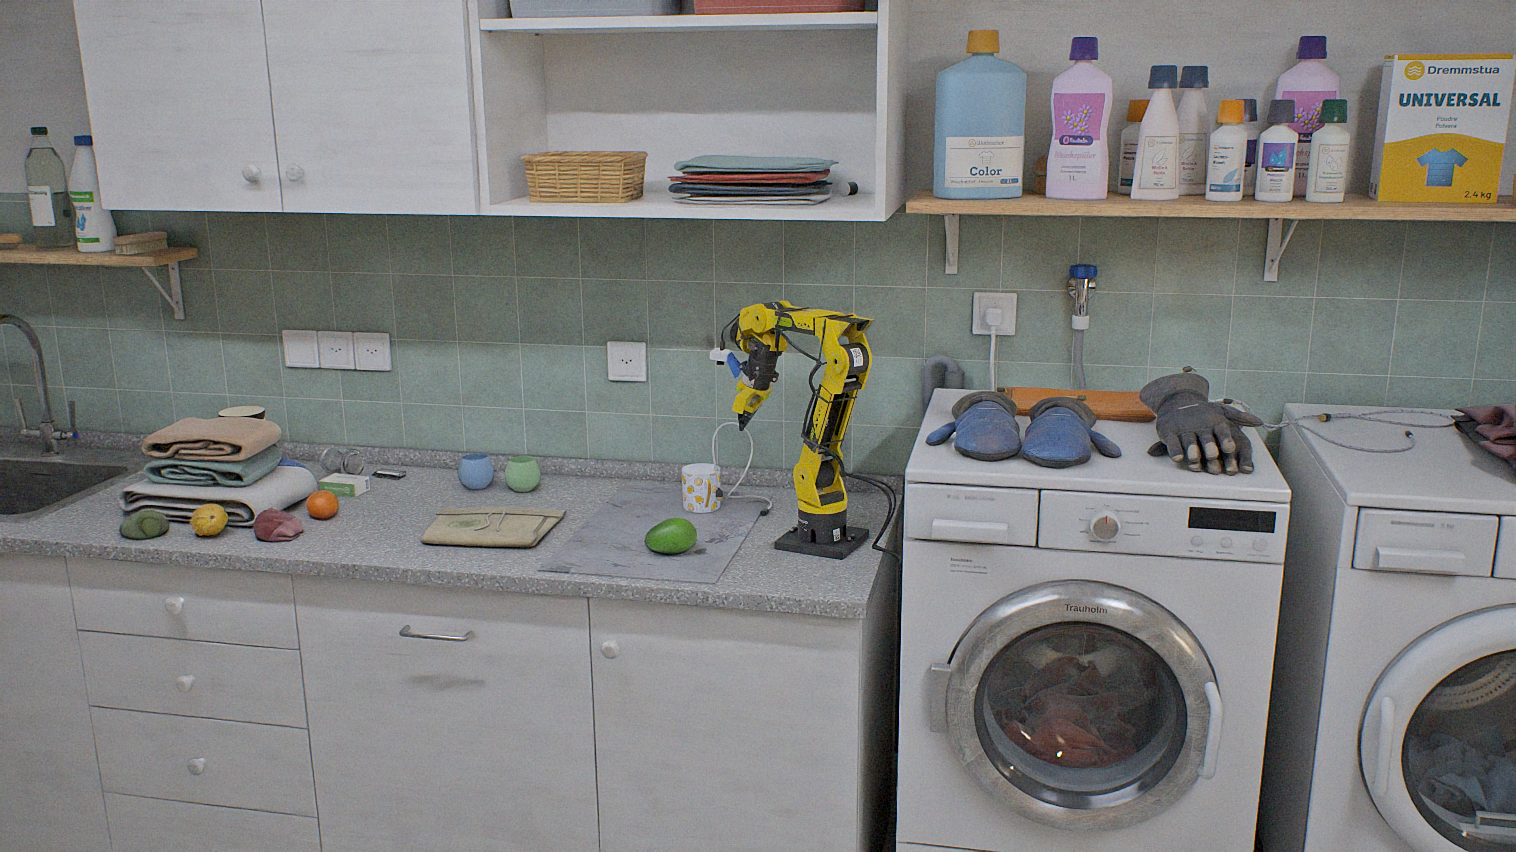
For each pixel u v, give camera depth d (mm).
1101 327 2644
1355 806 2144
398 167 2510
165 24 2535
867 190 2672
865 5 2577
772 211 2399
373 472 3014
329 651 2543
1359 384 2567
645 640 2388
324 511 2683
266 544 2558
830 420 2480
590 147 2772
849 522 2652
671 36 2674
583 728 2466
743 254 2762
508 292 2899
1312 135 2309
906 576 2206
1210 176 2354
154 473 2727
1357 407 2515
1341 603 2061
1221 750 2168
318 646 2546
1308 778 2183
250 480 2680
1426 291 2496
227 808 2700
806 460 2488
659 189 2764
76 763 2756
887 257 2699
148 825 2758
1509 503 1967
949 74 2367
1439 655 2006
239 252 3015
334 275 2979
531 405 2959
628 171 2516
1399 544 2015
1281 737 2422
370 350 3002
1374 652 2071
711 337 2826
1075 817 2206
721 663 2368
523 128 2656
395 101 2477
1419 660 2021
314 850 2681
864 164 2659
